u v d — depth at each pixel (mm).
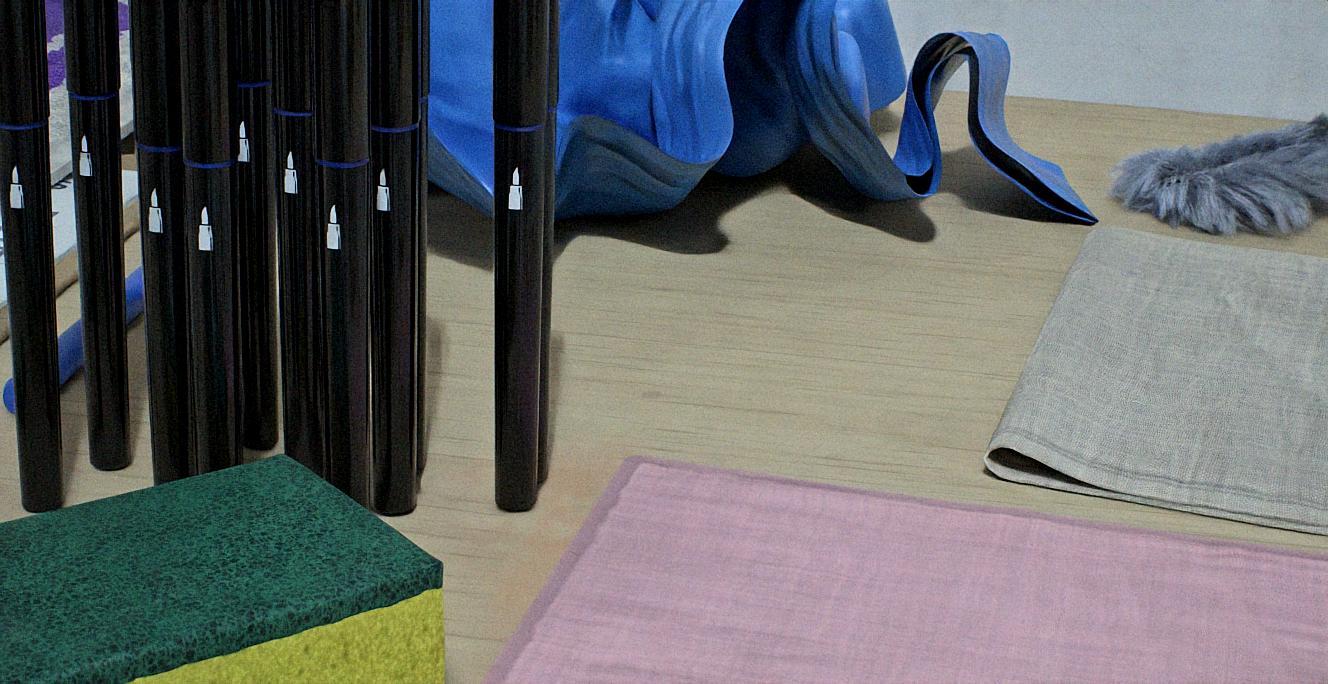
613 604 538
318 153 524
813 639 526
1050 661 521
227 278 529
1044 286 745
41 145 546
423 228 583
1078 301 707
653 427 634
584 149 745
